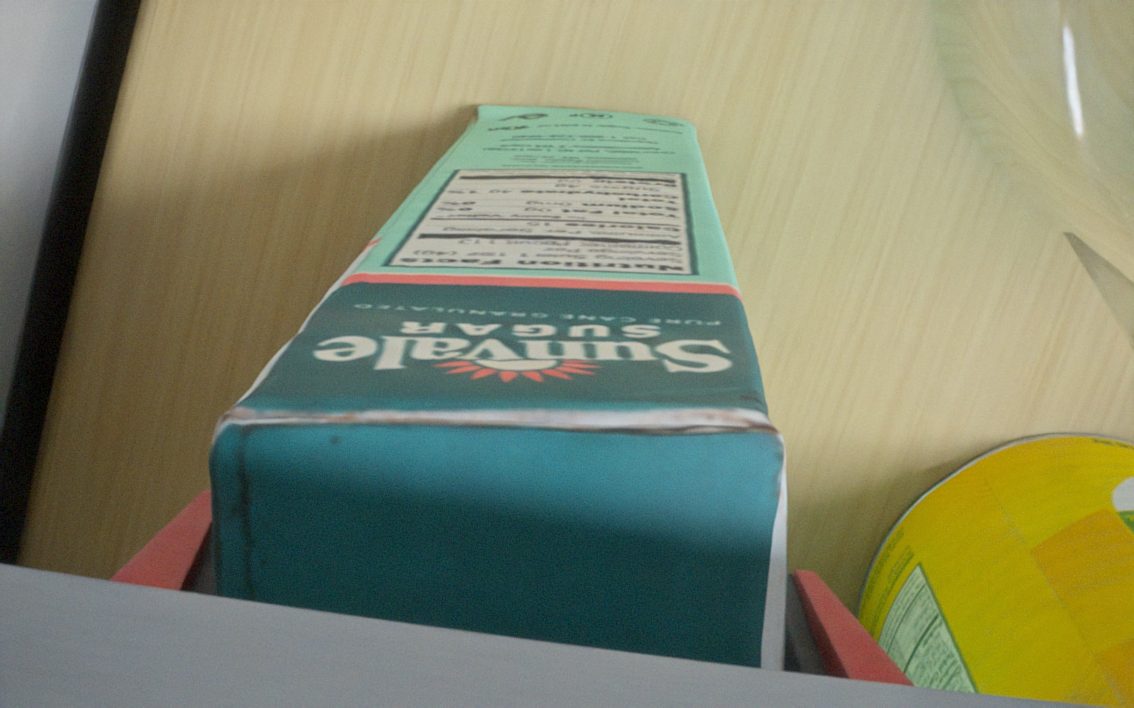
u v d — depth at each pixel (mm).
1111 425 289
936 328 285
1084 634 217
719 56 274
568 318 136
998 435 290
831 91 275
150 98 280
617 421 110
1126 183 152
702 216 184
